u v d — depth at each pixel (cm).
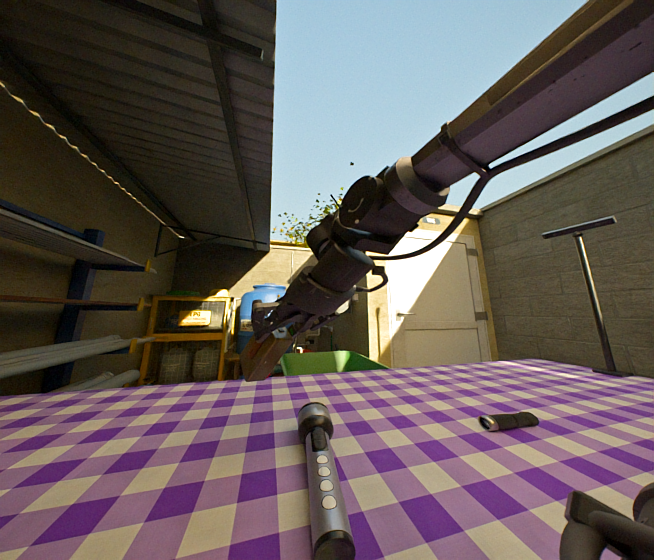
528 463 26.2
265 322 29.3
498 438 31.3
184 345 236.8
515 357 166.4
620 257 119.3
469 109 11.1
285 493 21.6
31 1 65.8
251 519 18.9
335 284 22.7
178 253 280.8
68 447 28.7
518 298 167.0
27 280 110.1
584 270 71.7
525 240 164.7
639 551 6.2
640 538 5.5
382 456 27.3
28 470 24.6
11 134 99.7
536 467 25.5
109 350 118.3
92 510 19.7
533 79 8.9
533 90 9.1
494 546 16.8
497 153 12.4
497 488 22.4
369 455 27.5
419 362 160.2
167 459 26.5
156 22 68.1
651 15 6.8
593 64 8.1
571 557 6.1
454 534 17.7
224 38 66.1
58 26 71.5
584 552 6.1
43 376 121.1
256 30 67.2
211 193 166.3
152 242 222.2
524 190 165.2
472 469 25.1
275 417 37.2
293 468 25.1
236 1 61.9
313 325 33.4
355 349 174.1
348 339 190.3
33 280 112.9
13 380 106.7
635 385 54.9
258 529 18.0
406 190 14.4
